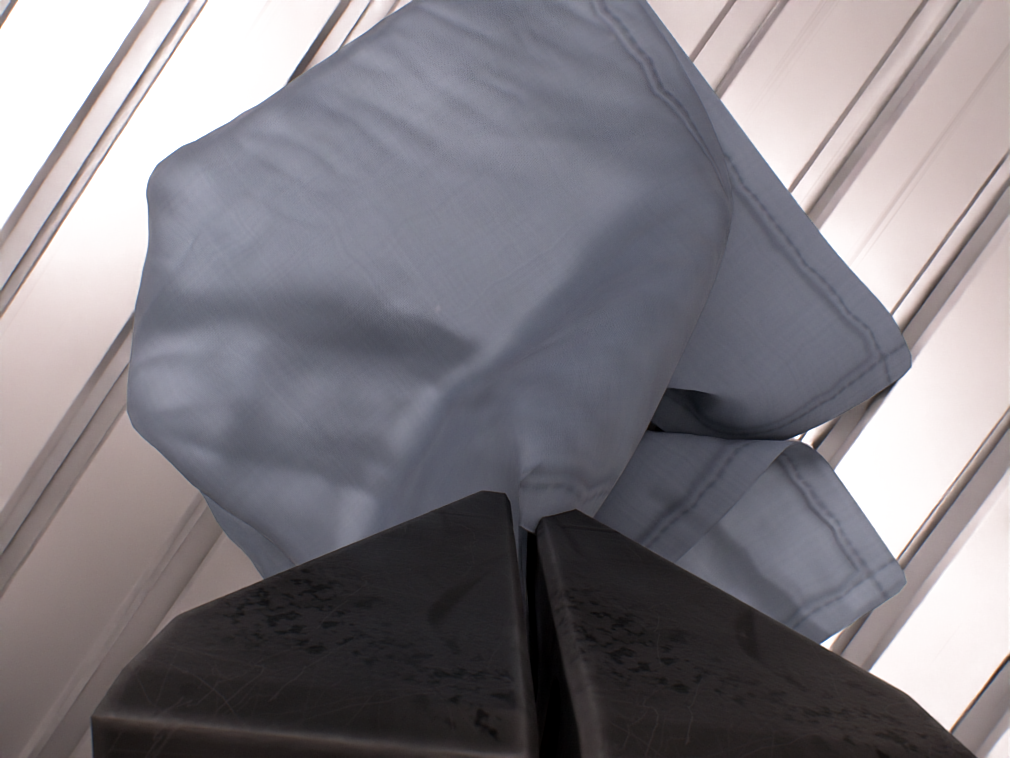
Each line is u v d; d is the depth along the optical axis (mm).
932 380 173
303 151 155
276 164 155
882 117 176
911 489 174
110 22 169
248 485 158
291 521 160
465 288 156
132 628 189
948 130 169
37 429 174
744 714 51
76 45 169
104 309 173
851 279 169
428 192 156
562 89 162
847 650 186
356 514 160
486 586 69
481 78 159
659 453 160
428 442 155
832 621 175
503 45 161
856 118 181
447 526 86
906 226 170
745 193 169
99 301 172
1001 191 182
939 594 176
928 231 170
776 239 169
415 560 74
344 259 154
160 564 180
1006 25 168
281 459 161
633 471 160
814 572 174
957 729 188
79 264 172
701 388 155
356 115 157
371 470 162
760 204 169
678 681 55
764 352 162
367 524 159
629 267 140
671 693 53
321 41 170
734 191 169
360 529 159
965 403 173
